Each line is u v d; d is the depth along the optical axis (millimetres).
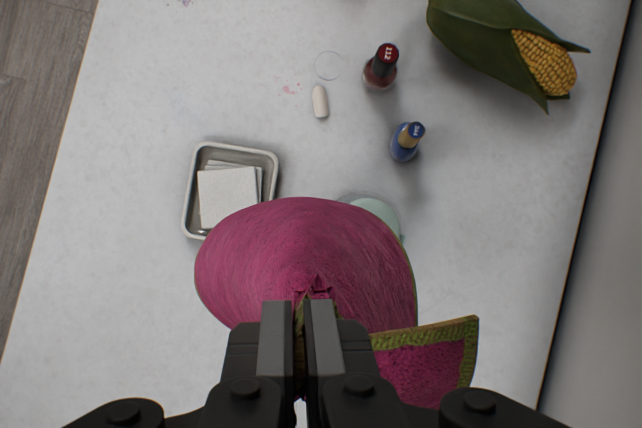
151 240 544
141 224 544
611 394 437
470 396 97
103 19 553
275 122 548
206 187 528
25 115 1357
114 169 547
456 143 546
